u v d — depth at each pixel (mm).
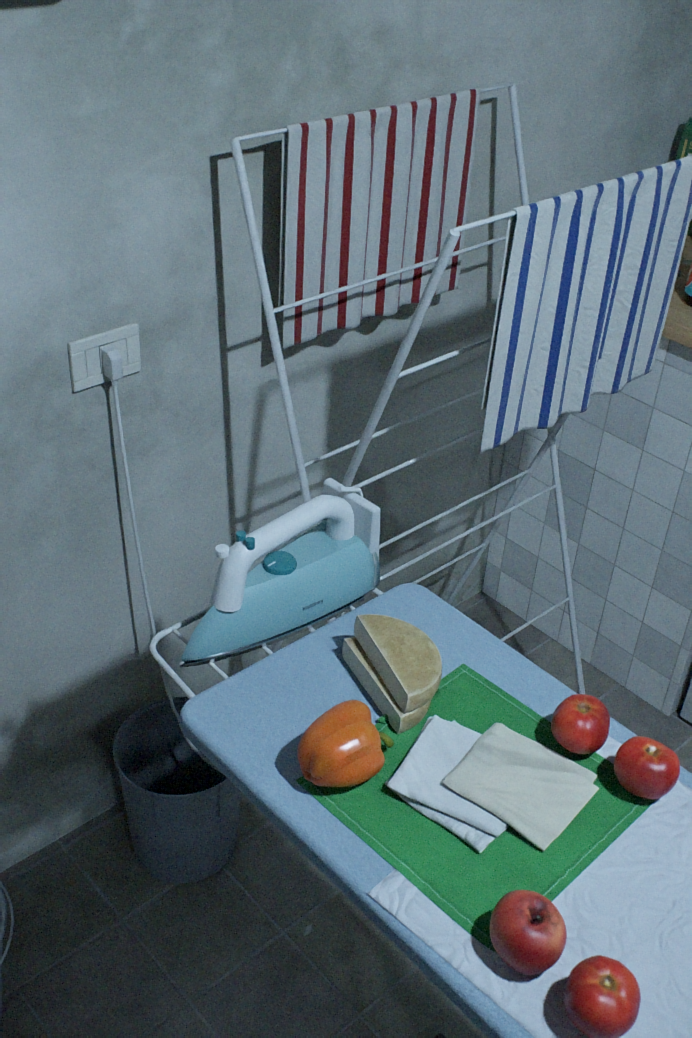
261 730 1190
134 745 2056
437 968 974
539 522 2565
